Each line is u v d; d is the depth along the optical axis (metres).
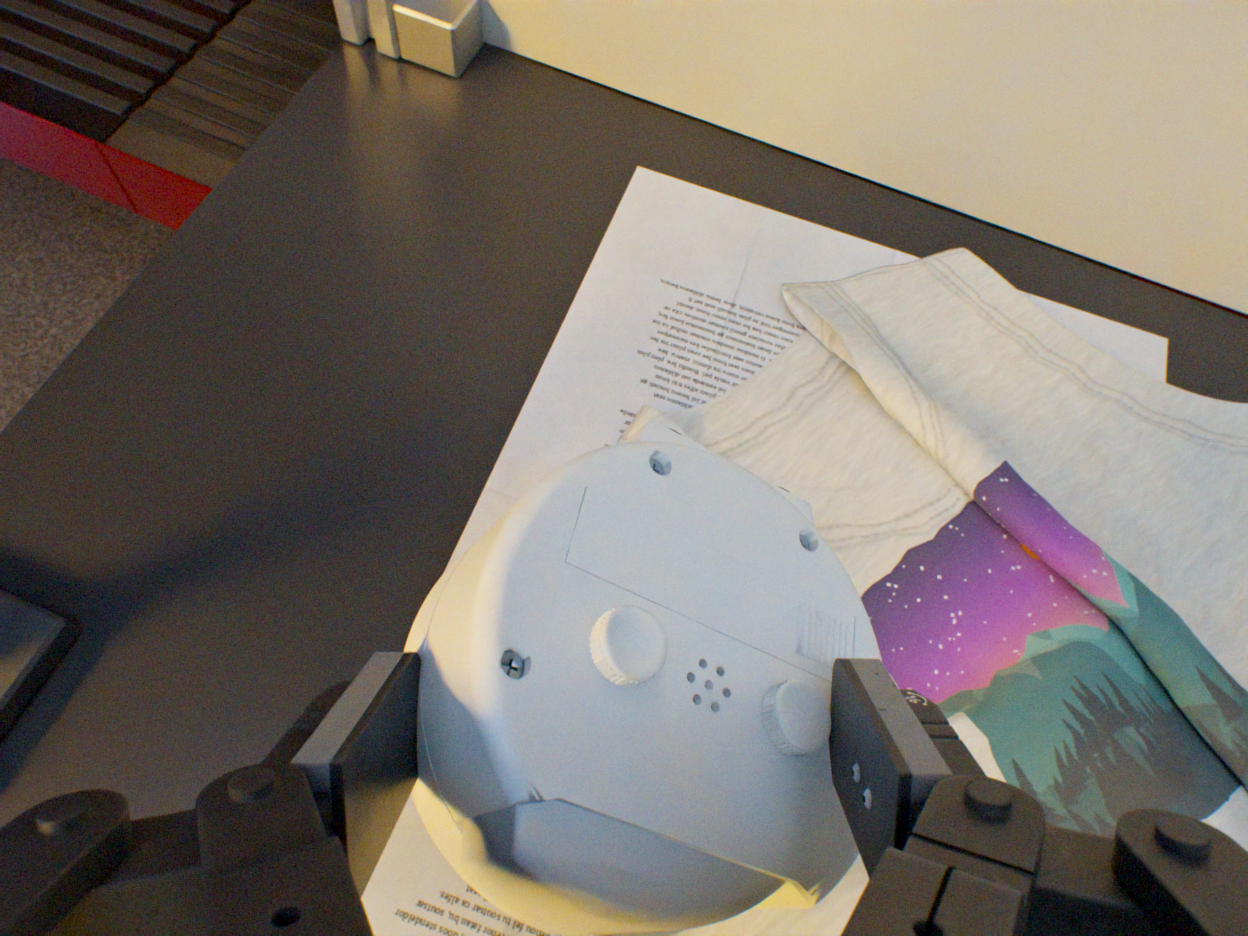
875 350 0.323
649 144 0.377
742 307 0.341
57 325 1.280
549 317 0.330
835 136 0.367
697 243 0.353
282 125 0.363
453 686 0.126
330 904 0.073
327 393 0.307
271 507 0.285
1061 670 0.261
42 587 0.267
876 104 0.346
